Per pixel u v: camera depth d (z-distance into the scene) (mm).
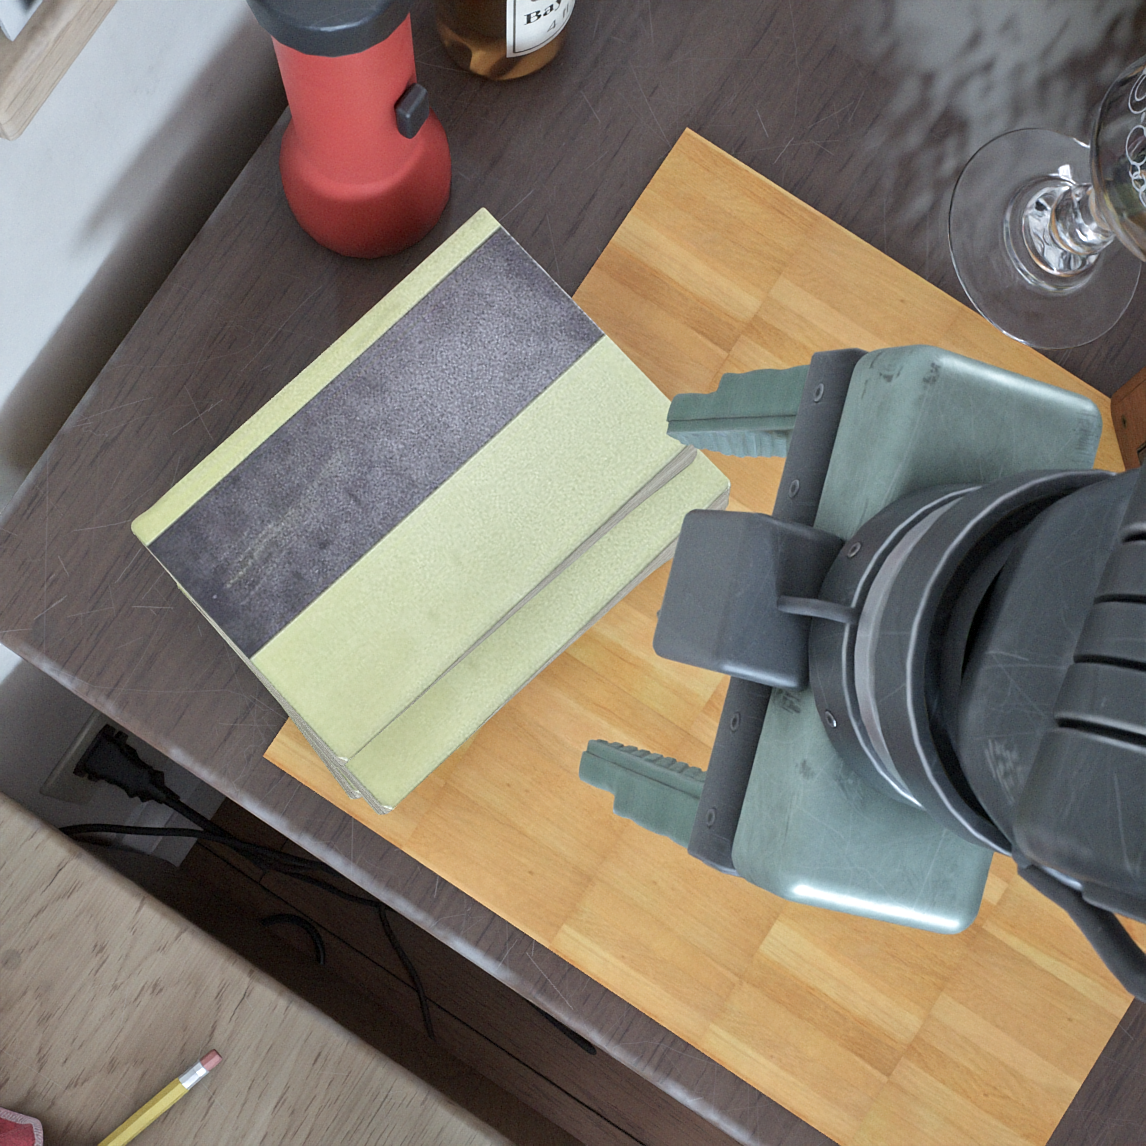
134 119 683
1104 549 319
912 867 391
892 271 726
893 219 731
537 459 661
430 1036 1533
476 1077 1362
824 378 415
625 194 731
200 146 753
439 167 700
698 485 676
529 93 735
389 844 699
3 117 541
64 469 714
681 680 706
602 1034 692
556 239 728
